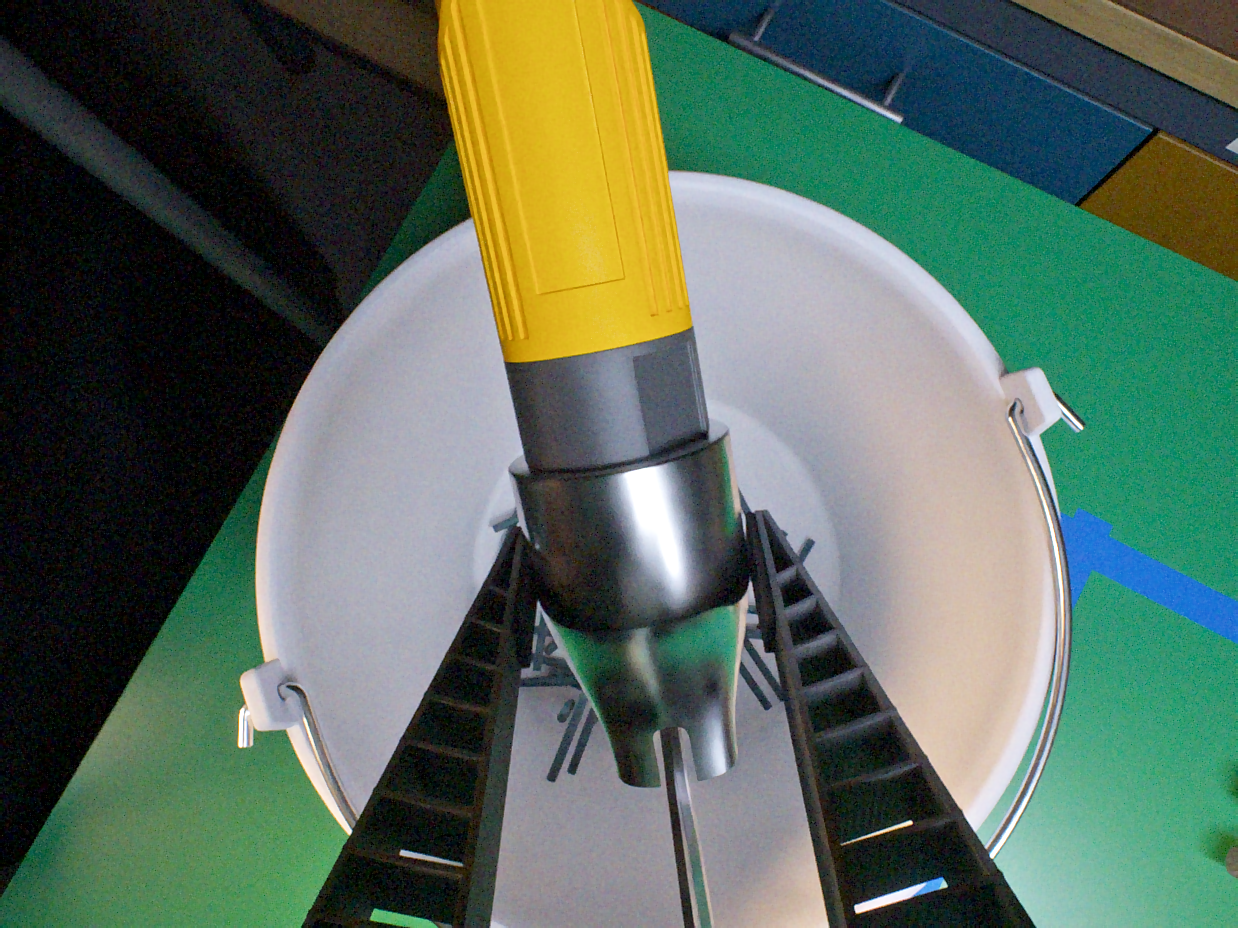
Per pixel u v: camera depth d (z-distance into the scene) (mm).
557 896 349
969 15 654
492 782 141
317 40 1375
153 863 587
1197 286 629
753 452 614
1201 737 582
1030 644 323
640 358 163
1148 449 612
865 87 790
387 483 434
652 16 673
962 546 398
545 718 588
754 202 350
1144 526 604
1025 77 680
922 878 132
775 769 490
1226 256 745
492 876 136
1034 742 584
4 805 648
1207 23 562
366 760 349
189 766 596
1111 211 769
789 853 377
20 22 707
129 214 846
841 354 438
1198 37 561
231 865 585
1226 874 569
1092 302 629
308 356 1280
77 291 762
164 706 602
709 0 794
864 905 307
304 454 344
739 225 371
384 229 1512
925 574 442
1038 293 632
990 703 339
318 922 120
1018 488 338
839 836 138
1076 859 573
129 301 839
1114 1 569
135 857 588
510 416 550
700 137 657
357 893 131
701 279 433
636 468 161
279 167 1535
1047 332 627
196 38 1577
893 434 446
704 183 349
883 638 486
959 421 375
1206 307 627
